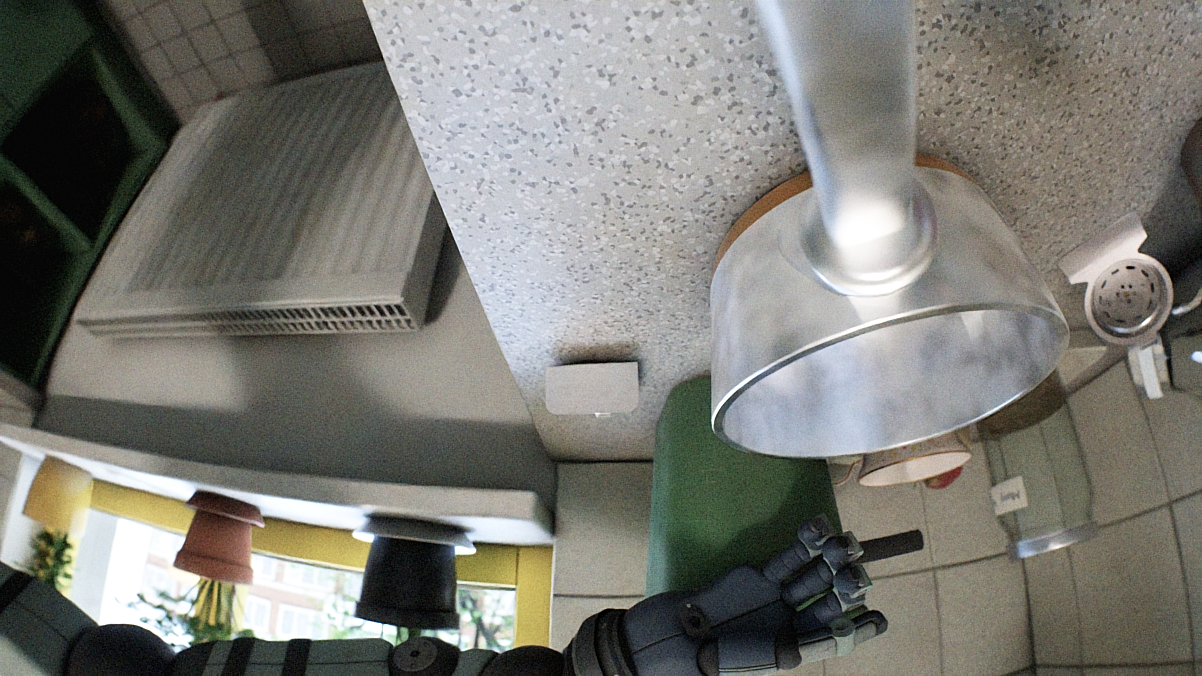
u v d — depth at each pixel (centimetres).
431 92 16.2
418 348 66.2
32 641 16.4
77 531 52.8
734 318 19.3
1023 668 37.0
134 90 91.7
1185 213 15.7
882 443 25.5
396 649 27.3
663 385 37.4
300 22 90.4
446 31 14.1
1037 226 19.4
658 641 22.3
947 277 13.1
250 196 71.4
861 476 32.7
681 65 15.1
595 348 32.6
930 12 11.8
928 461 34.4
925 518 48.3
